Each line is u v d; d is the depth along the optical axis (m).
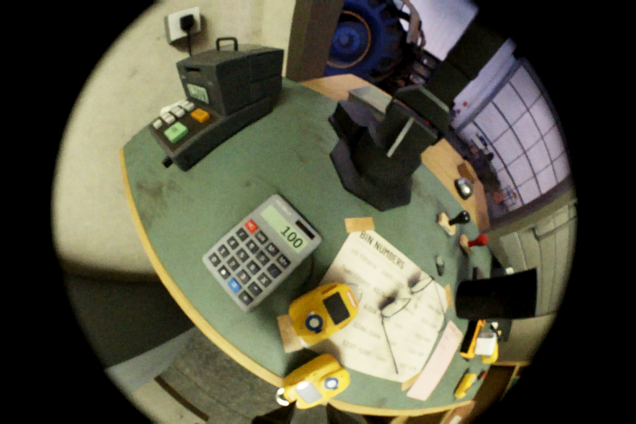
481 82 1.810
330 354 0.142
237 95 0.191
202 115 0.184
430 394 0.113
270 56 0.174
